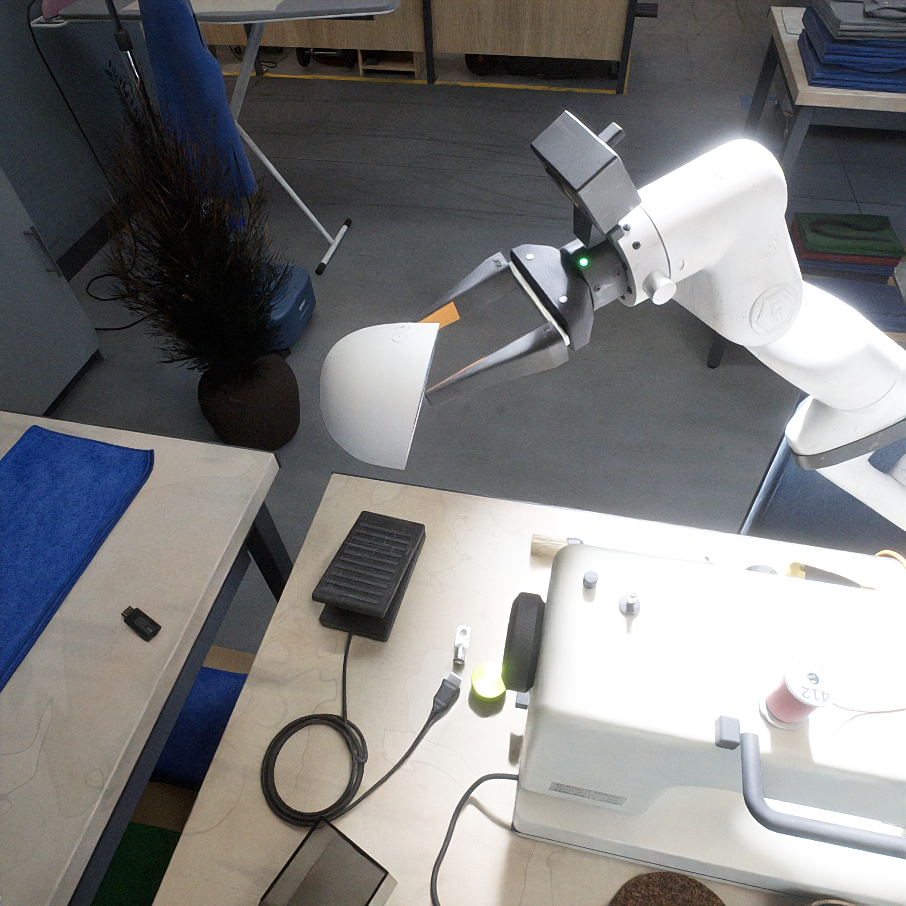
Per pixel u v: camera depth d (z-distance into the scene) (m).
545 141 0.415
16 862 0.538
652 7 3.477
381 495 0.874
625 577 0.451
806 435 0.670
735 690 0.398
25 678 0.643
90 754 0.594
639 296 0.471
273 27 3.705
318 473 1.894
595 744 0.415
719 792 0.552
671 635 0.423
